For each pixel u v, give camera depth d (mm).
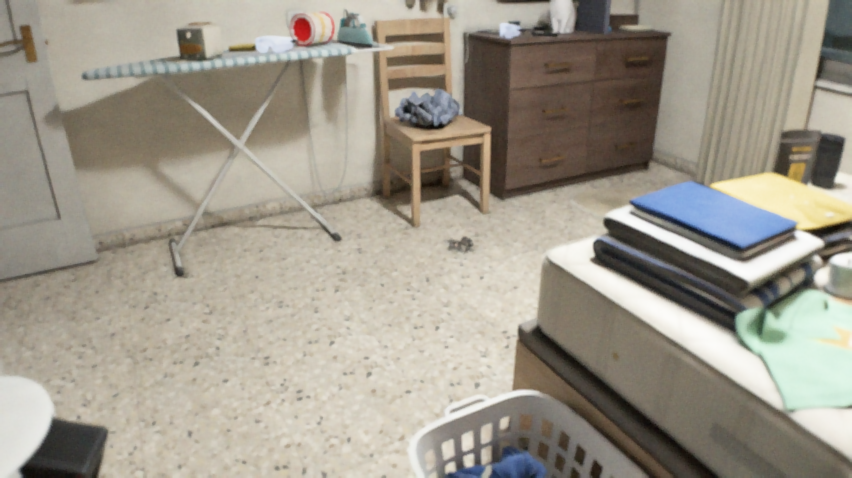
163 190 2725
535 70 2881
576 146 3203
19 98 2187
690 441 1007
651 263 1135
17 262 2411
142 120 2559
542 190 3257
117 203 2648
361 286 2328
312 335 2023
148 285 2363
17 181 2302
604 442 1183
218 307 2200
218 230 2859
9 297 2283
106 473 1445
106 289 2337
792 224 1078
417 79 3105
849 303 1064
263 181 2939
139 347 1964
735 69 2918
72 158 2480
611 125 3264
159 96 2553
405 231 2800
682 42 3337
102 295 2292
